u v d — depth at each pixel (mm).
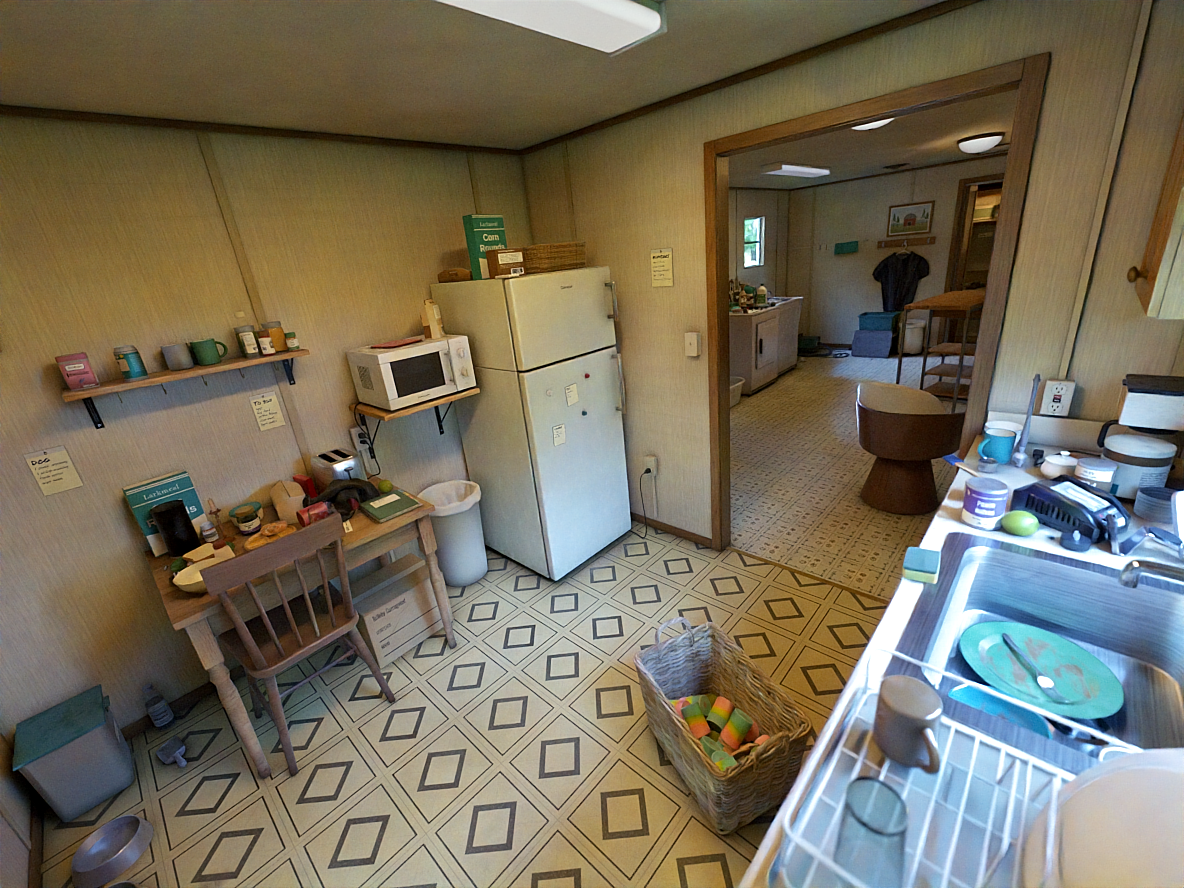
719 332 2436
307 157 2167
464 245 2781
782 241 7402
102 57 1322
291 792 1759
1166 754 569
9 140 1574
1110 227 1458
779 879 624
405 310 2597
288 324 2220
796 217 7332
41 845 1672
